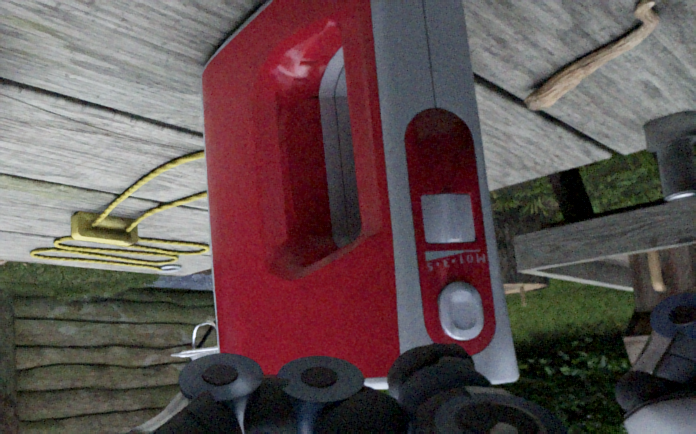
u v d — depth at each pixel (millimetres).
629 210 1404
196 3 292
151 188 560
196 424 148
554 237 1375
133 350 4969
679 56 363
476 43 339
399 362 178
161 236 737
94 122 416
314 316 255
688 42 348
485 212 217
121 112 411
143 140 451
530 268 1414
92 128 426
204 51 335
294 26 265
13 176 518
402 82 220
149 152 474
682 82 397
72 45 323
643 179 2862
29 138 437
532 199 3108
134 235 654
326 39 257
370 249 227
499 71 371
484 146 495
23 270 2633
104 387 4778
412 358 174
